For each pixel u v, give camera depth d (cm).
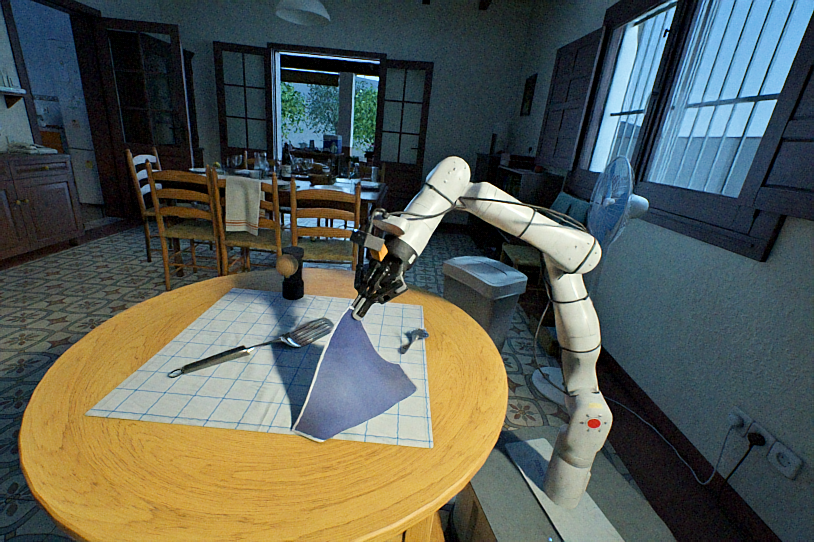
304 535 41.6
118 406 57.0
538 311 276.8
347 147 832.9
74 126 416.1
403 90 444.2
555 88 304.5
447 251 405.2
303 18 268.5
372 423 58.6
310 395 58.0
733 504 129.4
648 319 182.2
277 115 479.8
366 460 51.9
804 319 113.0
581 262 72.6
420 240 64.9
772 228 123.1
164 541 39.7
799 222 117.0
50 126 466.5
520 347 224.5
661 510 128.4
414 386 67.1
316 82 795.2
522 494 96.9
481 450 55.5
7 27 274.2
